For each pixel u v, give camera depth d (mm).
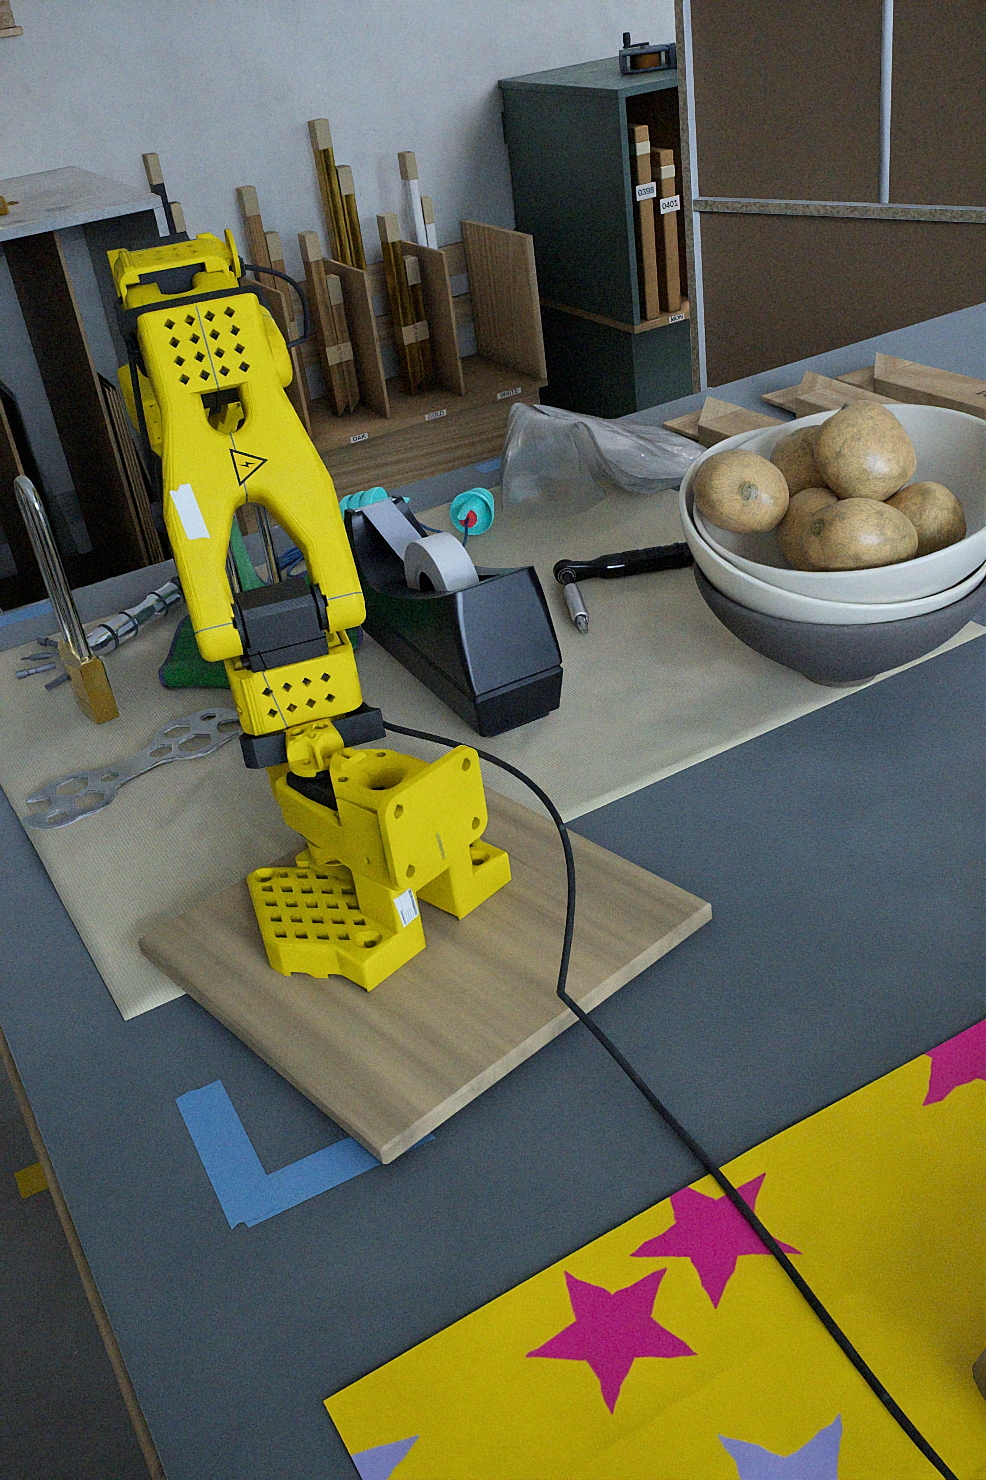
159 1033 555
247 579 833
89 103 2791
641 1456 382
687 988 540
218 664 807
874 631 634
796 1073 496
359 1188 475
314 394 3280
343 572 564
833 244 1847
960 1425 378
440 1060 508
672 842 622
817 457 669
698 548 665
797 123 1801
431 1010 531
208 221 2999
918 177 1729
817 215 1825
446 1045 514
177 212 2867
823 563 632
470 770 537
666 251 3025
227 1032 551
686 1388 398
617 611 819
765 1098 488
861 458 654
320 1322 432
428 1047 514
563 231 3161
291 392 3007
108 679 824
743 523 662
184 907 622
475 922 573
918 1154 458
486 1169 476
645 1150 474
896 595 628
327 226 3067
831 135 1778
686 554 850
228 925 592
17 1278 1571
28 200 2488
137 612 862
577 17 3220
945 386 1031
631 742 694
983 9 1588
